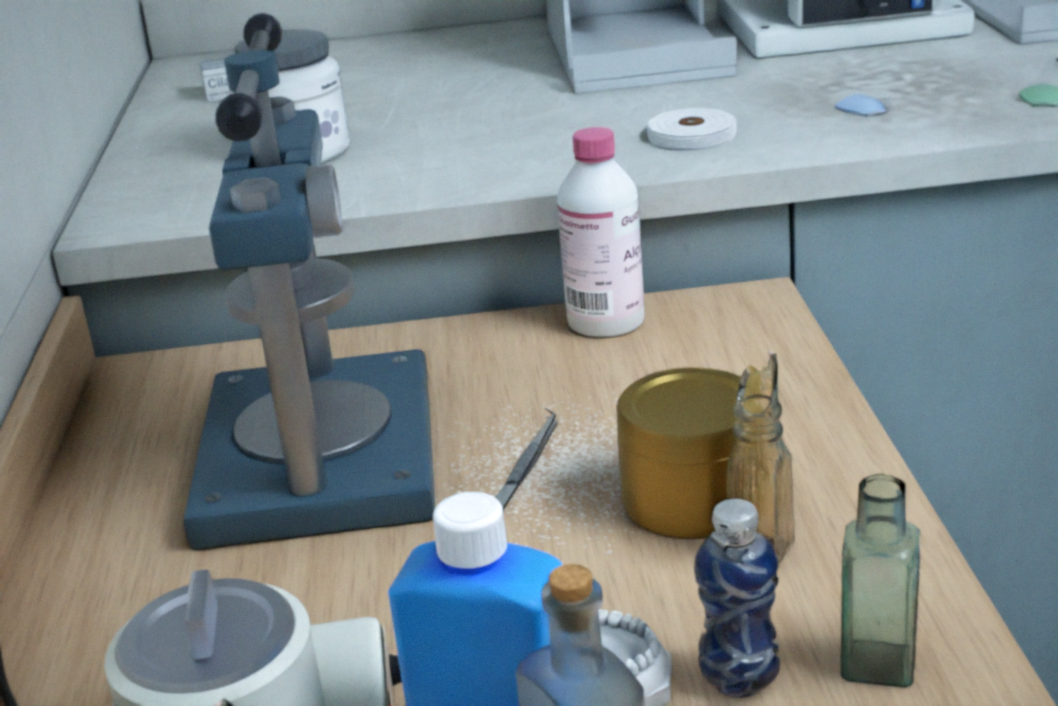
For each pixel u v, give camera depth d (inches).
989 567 59.08
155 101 64.00
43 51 51.50
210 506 39.17
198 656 28.65
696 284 52.32
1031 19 59.97
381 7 70.49
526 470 41.28
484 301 51.88
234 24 70.22
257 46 39.36
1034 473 57.24
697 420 37.32
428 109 59.53
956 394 55.33
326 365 45.36
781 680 32.65
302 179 37.42
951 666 32.58
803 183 50.29
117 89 62.76
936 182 50.71
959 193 51.66
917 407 55.43
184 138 58.89
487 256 51.13
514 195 49.97
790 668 32.98
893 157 50.17
